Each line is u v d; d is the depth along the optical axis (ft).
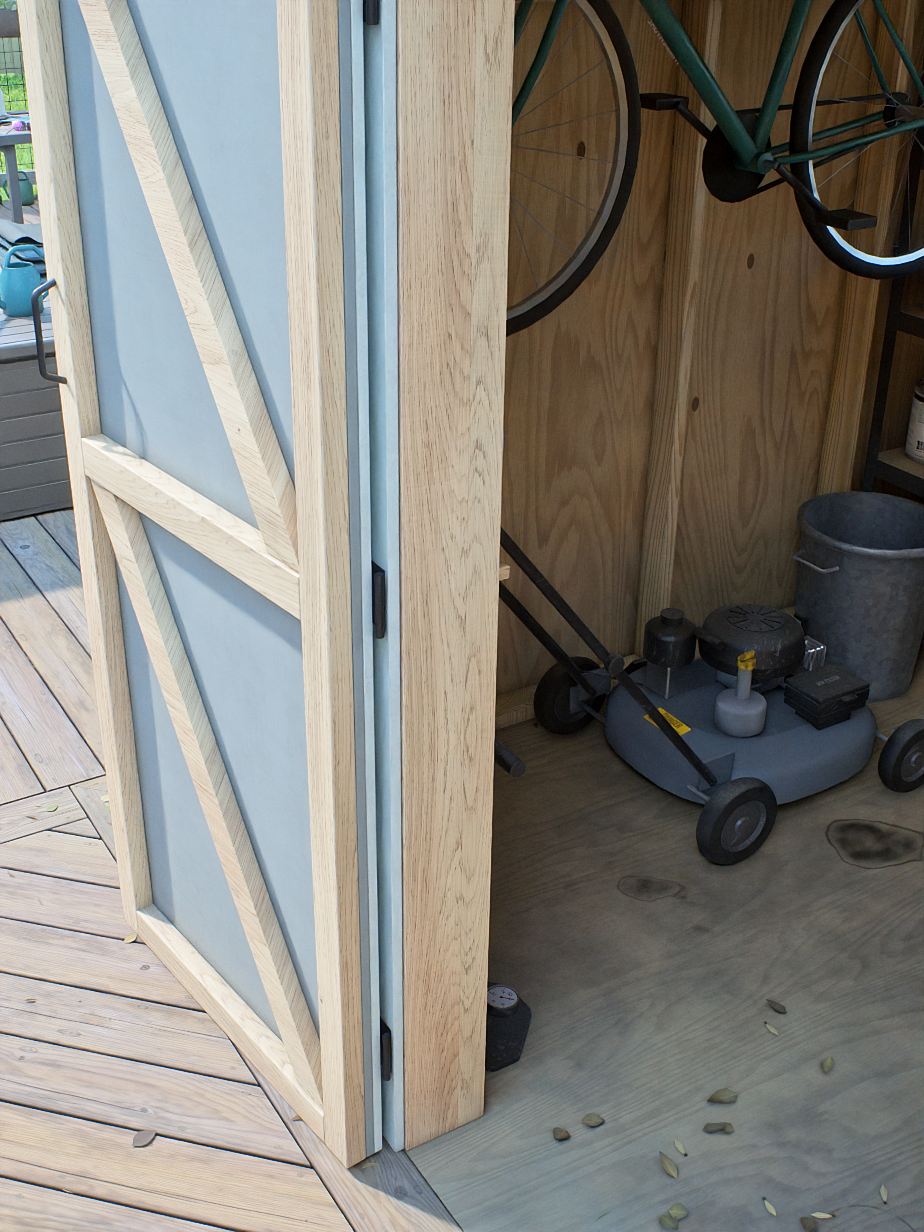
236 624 6.793
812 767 10.024
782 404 11.916
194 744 7.349
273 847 7.176
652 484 11.373
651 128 10.081
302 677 6.401
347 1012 6.816
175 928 8.662
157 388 6.767
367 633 5.981
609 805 10.349
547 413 10.622
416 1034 7.112
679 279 10.505
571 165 9.851
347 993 6.764
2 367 14.122
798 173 9.099
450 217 5.338
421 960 6.910
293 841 6.965
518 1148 7.484
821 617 11.549
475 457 5.855
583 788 10.542
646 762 10.246
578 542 11.313
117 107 6.077
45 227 6.995
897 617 11.329
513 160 9.589
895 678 11.672
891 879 9.595
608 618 11.836
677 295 10.567
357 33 4.897
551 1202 7.170
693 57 8.277
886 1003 8.504
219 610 6.901
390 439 5.614
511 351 10.219
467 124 5.217
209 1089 7.827
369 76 5.060
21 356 14.134
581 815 10.232
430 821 6.560
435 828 6.596
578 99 9.664
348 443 5.546
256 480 6.005
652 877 9.592
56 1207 7.088
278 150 5.358
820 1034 8.266
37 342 7.136
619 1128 7.615
